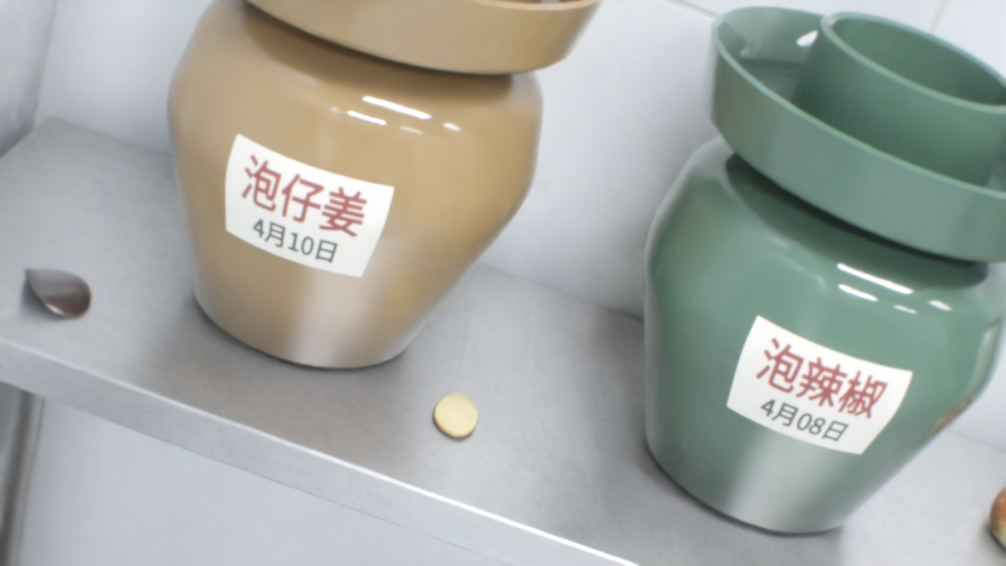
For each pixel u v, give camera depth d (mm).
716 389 865
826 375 827
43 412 1196
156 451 1195
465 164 842
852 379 827
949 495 1018
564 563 869
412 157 827
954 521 994
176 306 938
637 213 1058
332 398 908
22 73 1036
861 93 815
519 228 1075
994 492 1038
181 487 1206
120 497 1219
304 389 907
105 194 1020
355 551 1207
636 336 1067
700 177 868
